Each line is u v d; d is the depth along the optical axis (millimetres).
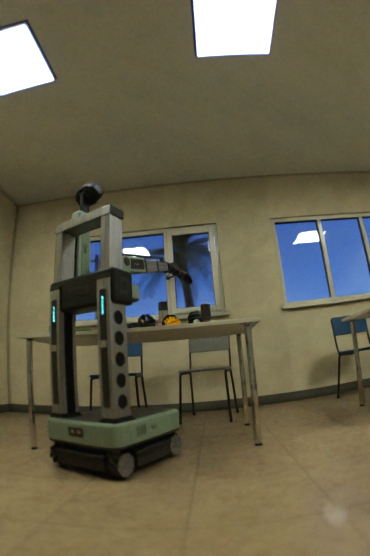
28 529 740
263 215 3899
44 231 4009
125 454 1287
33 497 977
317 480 1020
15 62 2005
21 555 616
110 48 2092
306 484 1003
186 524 804
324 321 3504
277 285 3651
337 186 3965
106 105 2680
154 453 1452
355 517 694
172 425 1633
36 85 2305
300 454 1386
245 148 3492
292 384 3336
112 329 1441
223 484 1130
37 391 3444
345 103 2786
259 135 3280
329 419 2052
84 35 1939
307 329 3493
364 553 542
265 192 3985
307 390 3304
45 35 1871
